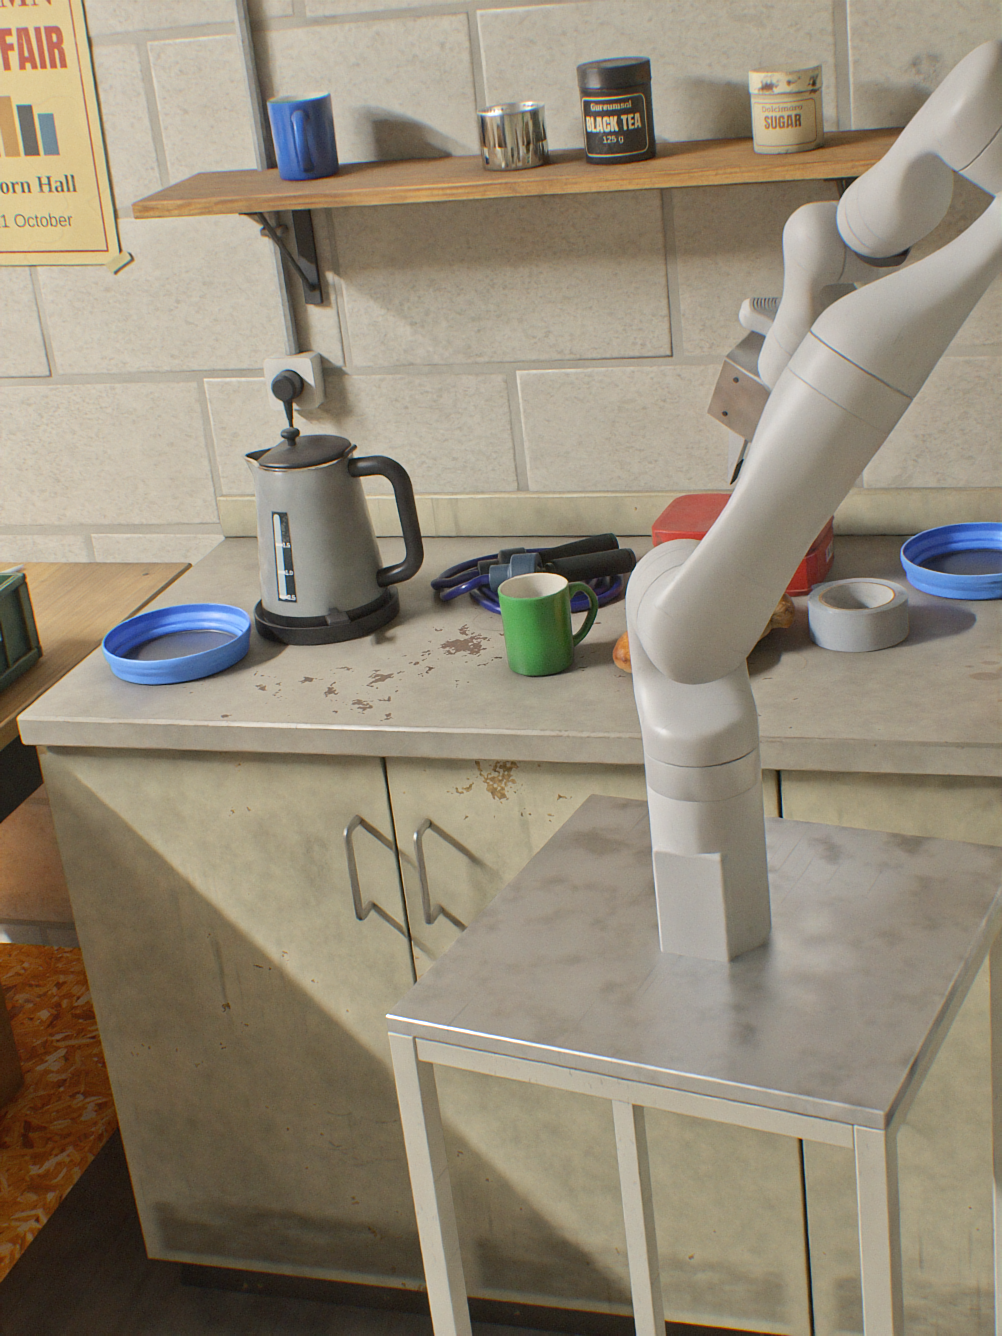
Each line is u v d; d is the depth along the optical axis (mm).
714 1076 1471
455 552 2662
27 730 2316
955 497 2490
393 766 2218
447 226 2578
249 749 2235
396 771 2220
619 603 2428
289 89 2567
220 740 2242
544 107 2382
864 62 2348
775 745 2043
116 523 2907
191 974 2423
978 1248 2248
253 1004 2414
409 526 2398
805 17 2348
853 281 1733
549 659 2240
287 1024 2411
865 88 2359
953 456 2505
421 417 2697
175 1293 2728
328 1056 2412
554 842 1830
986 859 1716
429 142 2541
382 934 2315
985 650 2182
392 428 2716
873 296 1445
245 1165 2523
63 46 2630
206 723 2240
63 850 2404
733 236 2476
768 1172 2291
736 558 1480
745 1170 2299
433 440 2706
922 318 1428
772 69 2277
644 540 2623
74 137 2677
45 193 2723
